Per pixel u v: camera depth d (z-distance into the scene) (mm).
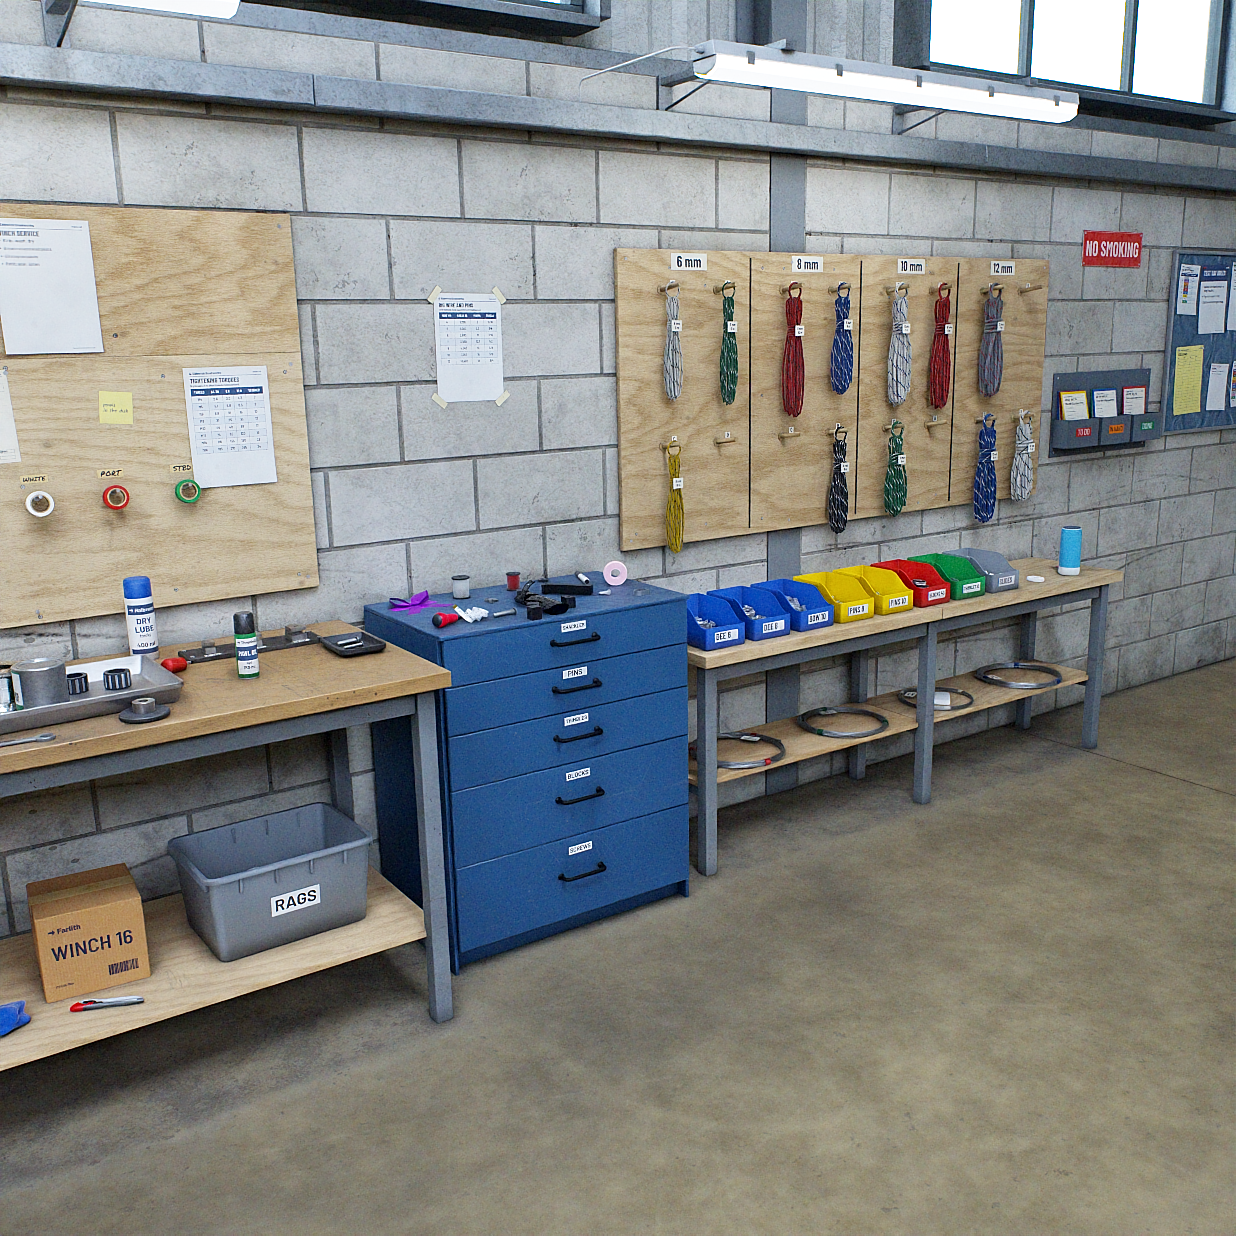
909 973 3174
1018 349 4727
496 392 3503
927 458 4546
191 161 2929
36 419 2821
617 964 3251
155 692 2550
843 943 3337
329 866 2917
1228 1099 2629
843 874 3762
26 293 2761
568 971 3221
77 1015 2611
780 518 4183
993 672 4855
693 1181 2410
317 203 3118
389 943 2905
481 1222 2311
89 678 2746
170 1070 2818
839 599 4127
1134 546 5448
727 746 4049
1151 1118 2572
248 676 2752
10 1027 2538
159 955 2862
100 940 2691
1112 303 5045
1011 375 4731
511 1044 2893
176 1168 2481
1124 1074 2725
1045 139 4631
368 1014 3035
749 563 4175
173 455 3008
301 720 2652
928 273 4375
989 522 4849
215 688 2685
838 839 4023
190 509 3055
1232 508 5852
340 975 3226
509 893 3238
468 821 3125
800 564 4311
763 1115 2609
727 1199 2358
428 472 3429
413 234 3278
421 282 3315
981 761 4721
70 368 2842
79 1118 2650
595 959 3280
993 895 3601
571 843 3326
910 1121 2579
